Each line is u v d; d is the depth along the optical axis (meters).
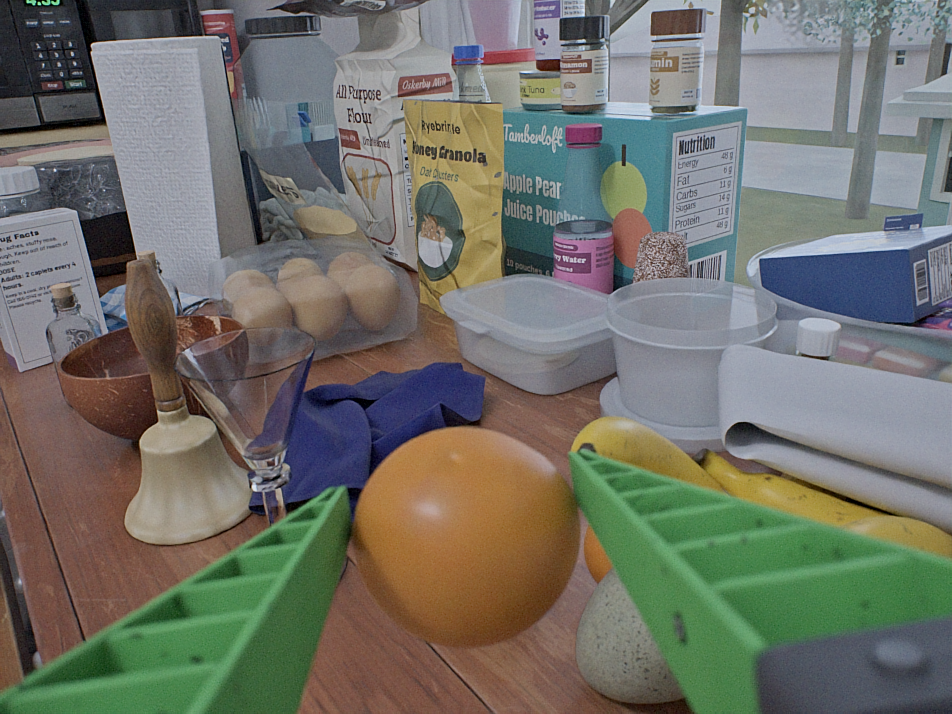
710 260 0.734
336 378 0.650
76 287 0.720
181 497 0.445
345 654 0.354
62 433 0.582
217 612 0.116
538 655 0.348
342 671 0.345
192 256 0.831
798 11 0.813
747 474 0.348
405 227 0.908
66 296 0.595
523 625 0.161
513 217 0.843
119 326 0.775
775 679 0.067
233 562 0.130
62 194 0.910
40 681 0.089
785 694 0.065
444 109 0.721
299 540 0.147
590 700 0.323
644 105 0.774
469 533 0.150
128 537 0.451
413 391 0.578
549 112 0.767
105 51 0.769
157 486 0.445
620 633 0.296
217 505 0.452
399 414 0.562
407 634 0.364
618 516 0.127
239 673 0.086
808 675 0.065
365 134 0.920
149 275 0.417
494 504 0.153
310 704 0.329
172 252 0.835
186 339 0.616
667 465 0.306
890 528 0.277
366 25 0.945
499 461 0.160
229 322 0.598
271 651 0.100
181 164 0.803
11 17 1.556
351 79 0.917
